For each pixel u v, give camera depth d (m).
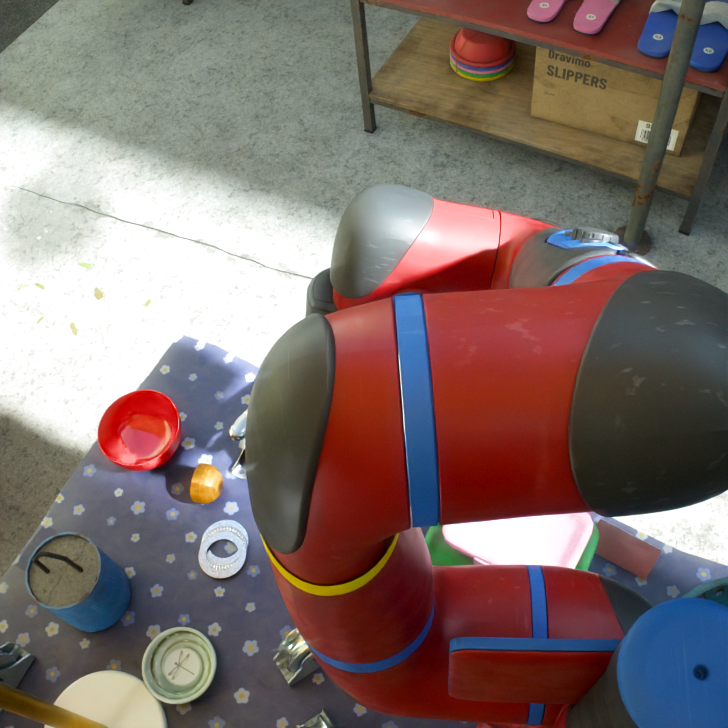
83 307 2.324
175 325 2.258
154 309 2.295
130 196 2.548
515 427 0.320
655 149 1.948
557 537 0.925
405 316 0.342
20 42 3.083
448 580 0.672
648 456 0.316
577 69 2.143
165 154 2.637
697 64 1.866
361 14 2.231
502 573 0.680
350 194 2.461
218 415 1.211
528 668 0.473
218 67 2.859
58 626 1.056
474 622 0.641
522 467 0.325
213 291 2.310
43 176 2.643
